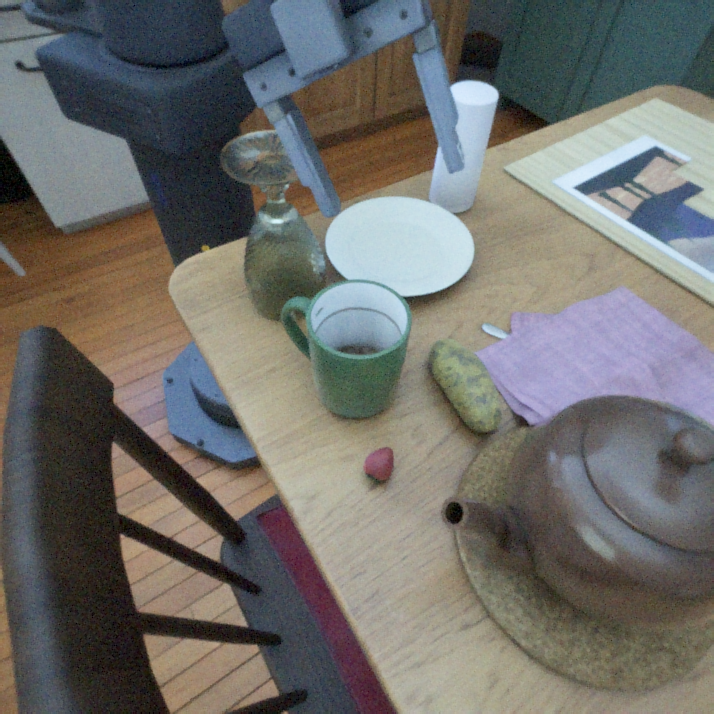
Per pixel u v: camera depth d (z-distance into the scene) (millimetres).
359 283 407
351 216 586
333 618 590
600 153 701
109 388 384
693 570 254
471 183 592
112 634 259
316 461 412
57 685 209
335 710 557
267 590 627
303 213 1810
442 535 379
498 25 2512
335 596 354
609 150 706
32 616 223
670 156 695
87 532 286
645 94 820
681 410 293
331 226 571
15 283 1551
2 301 1505
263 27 282
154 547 393
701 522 250
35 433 280
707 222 608
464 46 2472
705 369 473
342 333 453
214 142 710
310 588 614
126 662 259
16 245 1655
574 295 539
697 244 583
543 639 331
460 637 338
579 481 279
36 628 221
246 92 696
